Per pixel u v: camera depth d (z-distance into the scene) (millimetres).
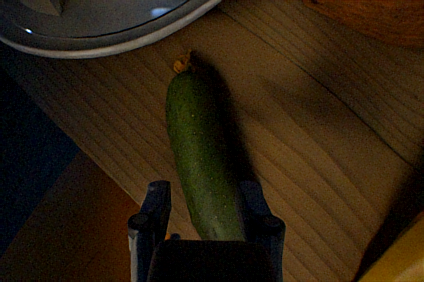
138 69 294
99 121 290
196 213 222
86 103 295
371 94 258
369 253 234
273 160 260
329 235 243
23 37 187
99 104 293
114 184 452
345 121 257
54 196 462
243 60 280
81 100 296
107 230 441
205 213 215
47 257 446
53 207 459
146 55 295
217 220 211
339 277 235
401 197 238
